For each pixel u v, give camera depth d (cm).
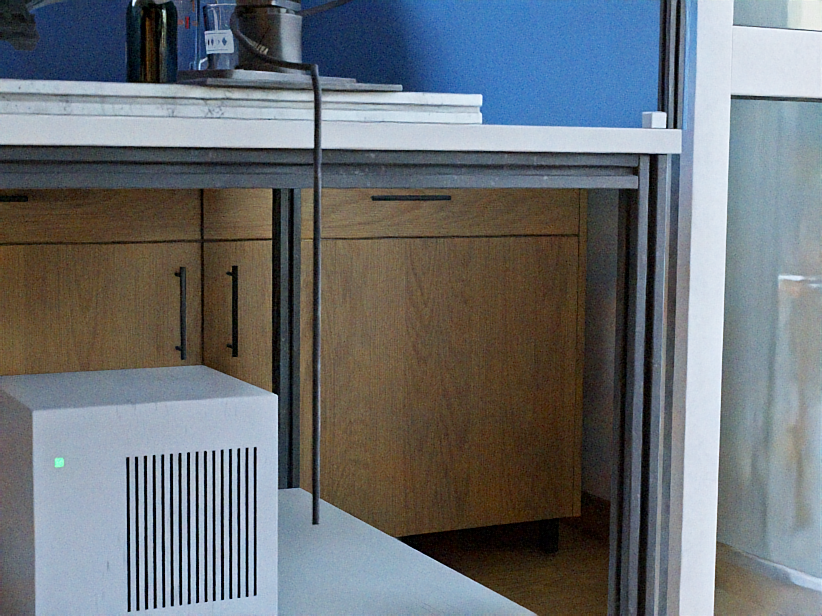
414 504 284.2
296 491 254.0
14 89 128.1
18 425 166.3
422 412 283.0
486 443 290.1
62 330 250.4
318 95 133.5
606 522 312.5
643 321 159.8
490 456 290.8
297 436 256.0
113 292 253.7
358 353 275.7
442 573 204.9
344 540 221.9
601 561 297.8
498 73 193.0
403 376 280.4
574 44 176.6
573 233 294.5
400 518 283.1
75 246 250.0
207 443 168.9
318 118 133.7
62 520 162.3
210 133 135.1
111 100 132.5
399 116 144.7
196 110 135.6
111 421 163.7
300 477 272.9
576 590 277.6
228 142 136.0
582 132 152.9
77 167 131.9
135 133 132.0
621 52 168.0
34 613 162.4
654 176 159.1
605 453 314.4
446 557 299.6
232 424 170.1
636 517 161.9
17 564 169.7
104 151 132.0
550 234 294.5
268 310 266.8
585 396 320.5
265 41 143.7
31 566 162.9
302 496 250.3
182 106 134.9
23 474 164.9
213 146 135.5
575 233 294.7
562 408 297.3
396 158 144.8
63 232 248.9
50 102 129.7
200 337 261.5
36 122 128.1
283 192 250.5
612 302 310.1
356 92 142.5
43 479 160.9
